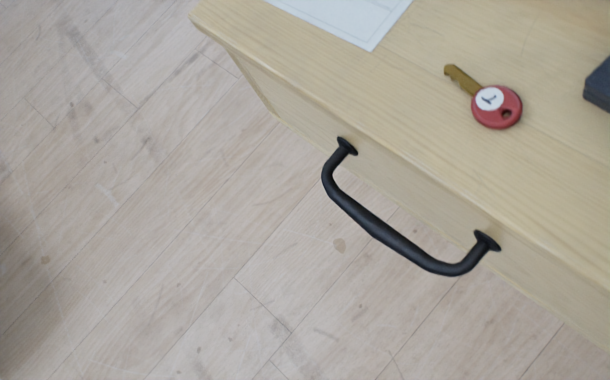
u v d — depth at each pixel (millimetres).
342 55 403
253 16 444
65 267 1512
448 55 376
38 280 1523
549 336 1089
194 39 1693
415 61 382
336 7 421
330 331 1223
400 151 360
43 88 1816
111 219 1527
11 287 1543
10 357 1455
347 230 1302
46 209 1613
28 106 1805
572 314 406
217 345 1292
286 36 426
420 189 422
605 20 351
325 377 1189
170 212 1476
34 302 1499
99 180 1594
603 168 317
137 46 1757
